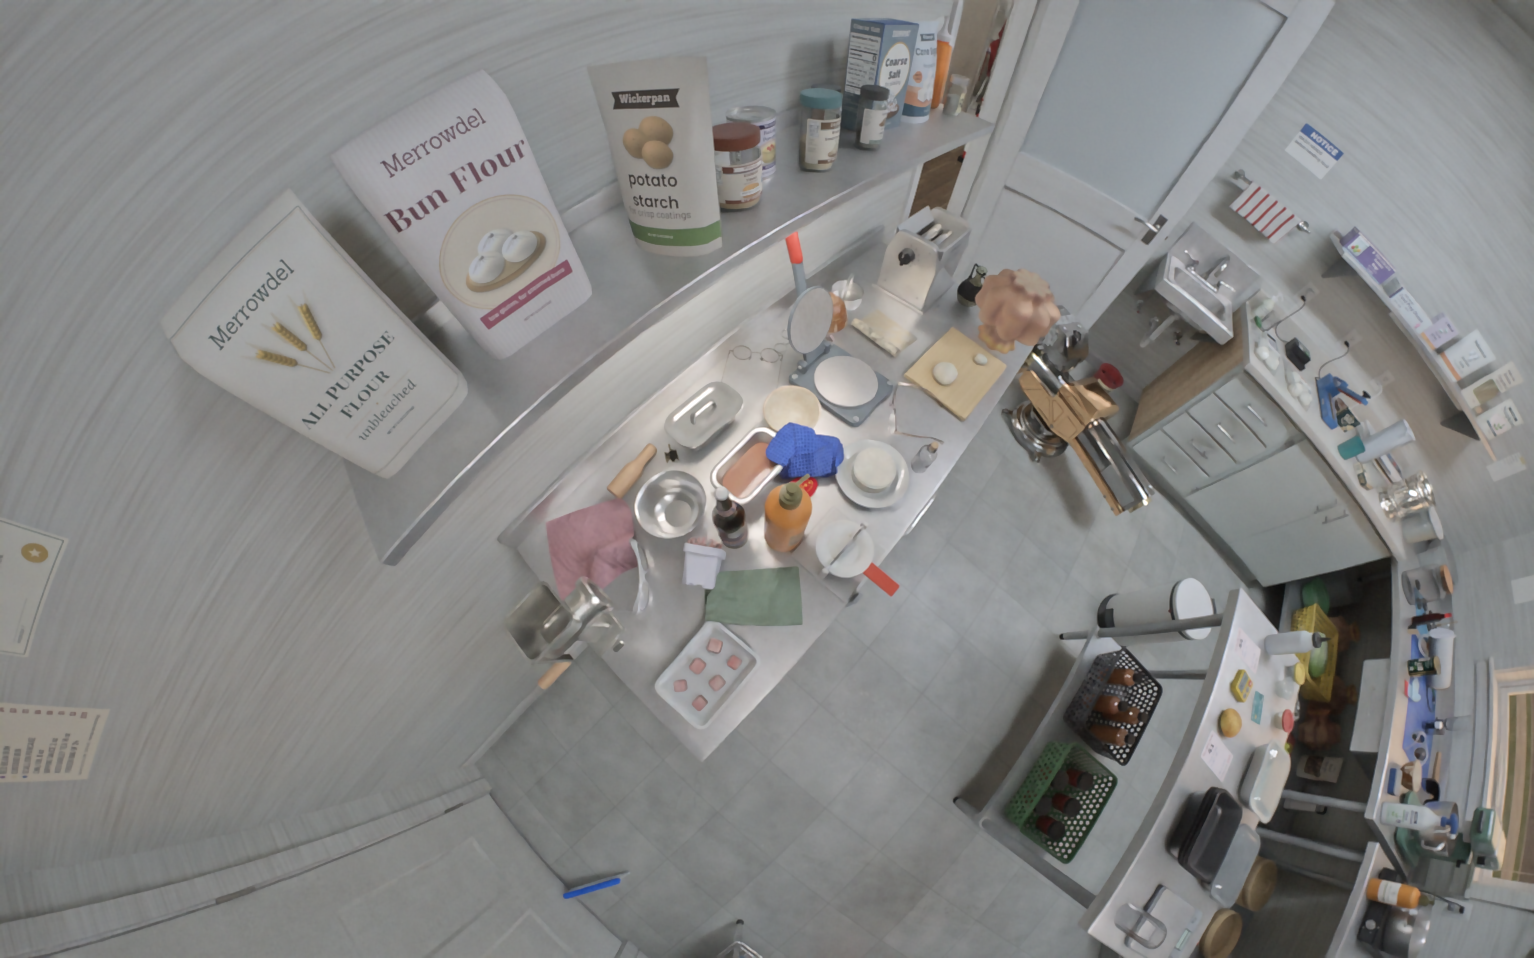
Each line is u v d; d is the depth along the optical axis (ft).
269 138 0.434
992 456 5.806
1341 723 2.576
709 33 1.102
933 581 5.154
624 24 0.890
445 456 1.028
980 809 4.006
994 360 2.956
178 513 0.683
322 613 1.476
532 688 4.505
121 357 0.363
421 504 0.973
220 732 1.060
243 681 1.143
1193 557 4.973
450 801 3.500
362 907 1.725
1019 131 3.624
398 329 0.796
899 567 5.248
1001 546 5.278
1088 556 5.135
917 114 1.778
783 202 1.417
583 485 2.715
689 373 2.852
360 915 1.652
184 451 0.643
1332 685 2.737
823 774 4.335
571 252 1.054
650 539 2.553
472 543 2.227
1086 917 1.511
